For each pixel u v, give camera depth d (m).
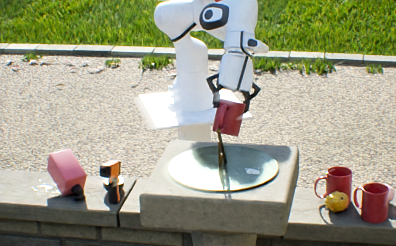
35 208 2.944
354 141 4.558
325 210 2.857
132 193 3.007
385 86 5.308
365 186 2.794
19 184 3.091
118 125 4.841
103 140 4.655
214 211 2.186
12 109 5.108
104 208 2.913
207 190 2.213
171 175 2.292
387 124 4.757
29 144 4.629
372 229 2.745
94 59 5.925
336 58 5.724
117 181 2.924
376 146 4.492
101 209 2.906
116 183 2.918
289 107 5.024
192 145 2.479
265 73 5.573
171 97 3.364
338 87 5.309
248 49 2.765
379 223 2.763
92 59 5.926
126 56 5.964
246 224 2.183
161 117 3.268
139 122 4.873
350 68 5.629
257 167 2.323
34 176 3.150
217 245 2.324
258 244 2.867
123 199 2.974
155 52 5.936
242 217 2.178
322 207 2.877
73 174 2.973
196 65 3.265
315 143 4.549
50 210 2.935
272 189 2.214
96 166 4.358
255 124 4.805
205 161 2.366
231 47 2.770
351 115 4.890
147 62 5.814
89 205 2.934
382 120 4.811
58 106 5.132
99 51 6.005
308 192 2.980
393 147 4.474
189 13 3.198
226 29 2.797
